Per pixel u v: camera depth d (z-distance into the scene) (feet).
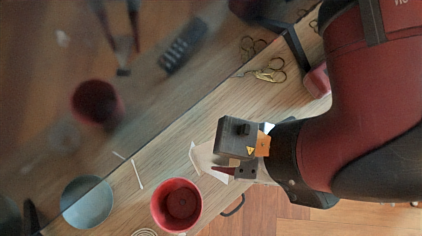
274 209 3.826
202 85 1.882
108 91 1.155
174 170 2.247
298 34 2.471
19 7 0.635
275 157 1.061
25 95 0.858
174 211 2.160
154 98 1.518
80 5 0.741
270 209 3.827
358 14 0.736
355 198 0.869
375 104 0.733
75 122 1.169
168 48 1.212
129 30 0.949
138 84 1.279
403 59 0.699
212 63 1.695
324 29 0.842
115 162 1.899
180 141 2.293
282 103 2.348
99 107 1.205
